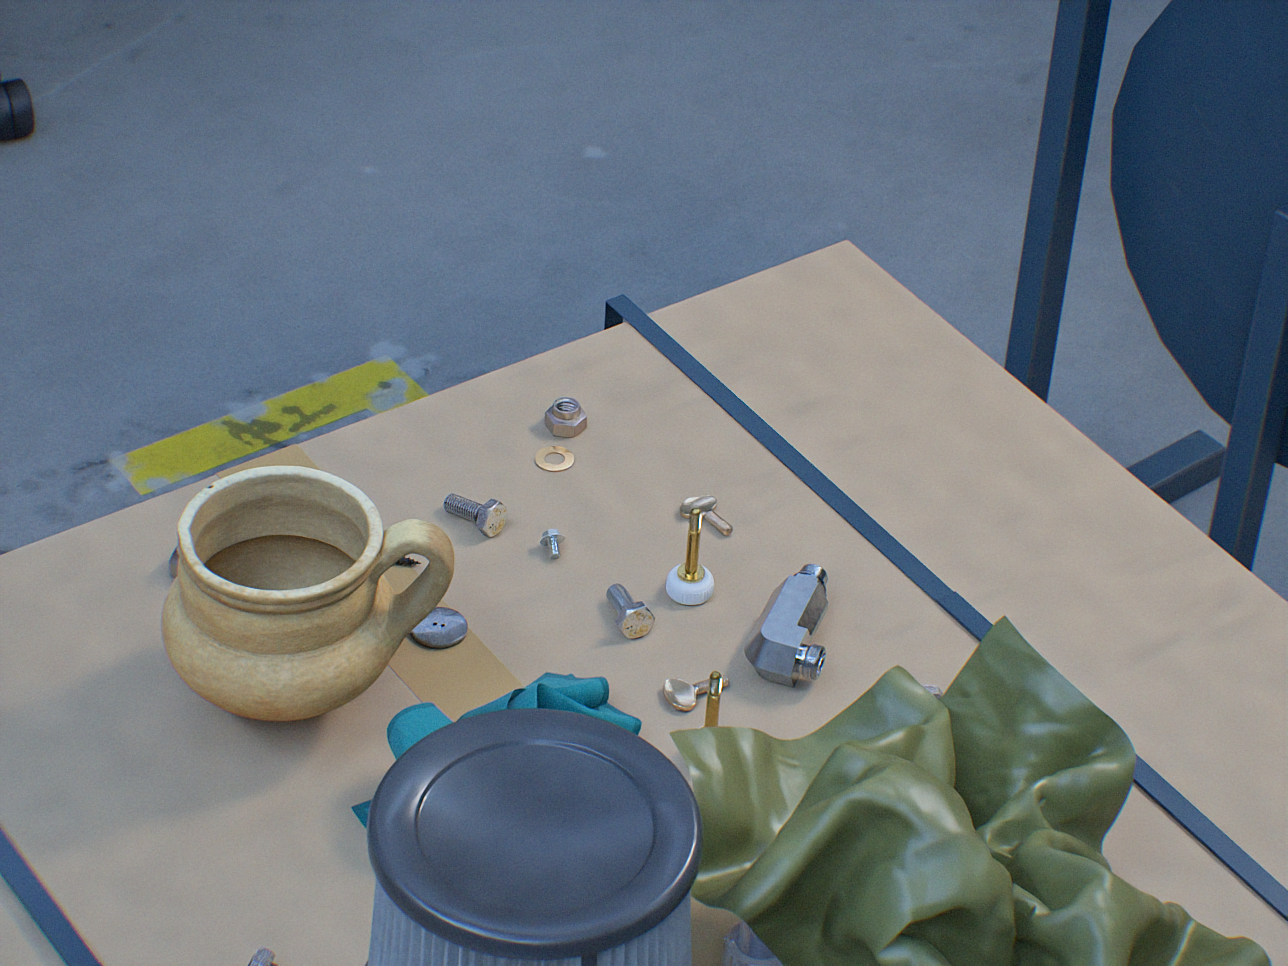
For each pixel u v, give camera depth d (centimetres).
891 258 281.4
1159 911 140.6
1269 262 212.0
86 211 281.1
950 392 178.2
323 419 260.9
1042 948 138.7
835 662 161.3
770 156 292.4
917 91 301.7
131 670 158.5
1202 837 153.0
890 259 281.3
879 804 135.9
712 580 164.1
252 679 150.1
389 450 172.2
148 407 261.1
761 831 142.5
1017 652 147.9
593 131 294.1
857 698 159.4
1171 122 219.0
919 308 183.9
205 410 261.1
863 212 286.4
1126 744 146.7
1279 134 211.6
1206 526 256.1
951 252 282.5
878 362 180.0
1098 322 275.8
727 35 307.5
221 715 156.4
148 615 161.5
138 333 268.4
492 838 129.7
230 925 146.2
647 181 288.5
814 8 311.9
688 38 306.7
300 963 144.7
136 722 155.8
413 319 271.6
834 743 146.9
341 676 151.0
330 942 145.8
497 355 268.4
